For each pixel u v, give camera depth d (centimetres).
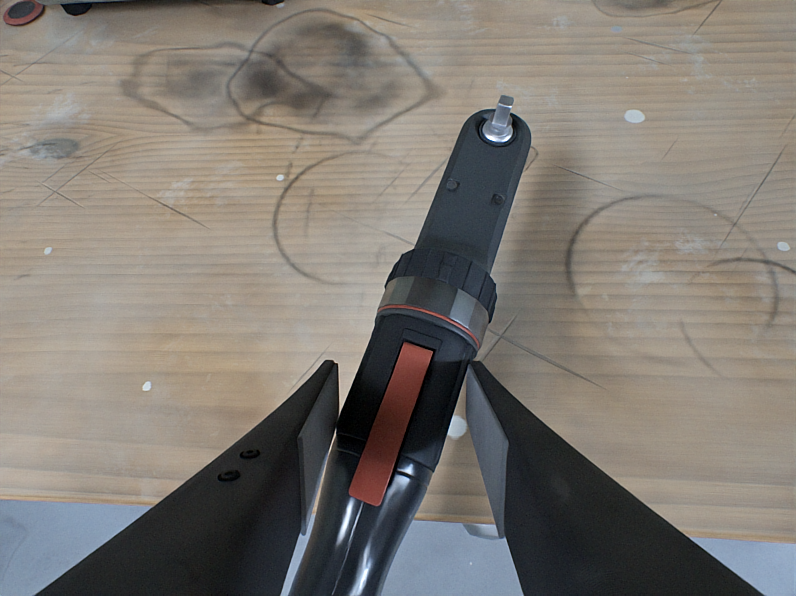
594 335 22.8
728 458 19.9
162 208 28.7
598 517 6.7
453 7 34.3
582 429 21.0
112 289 26.5
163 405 23.2
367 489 12.1
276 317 24.8
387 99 30.9
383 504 12.7
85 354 24.8
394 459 12.4
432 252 15.3
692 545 6.2
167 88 33.3
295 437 9.7
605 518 6.7
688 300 23.1
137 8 37.7
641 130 27.9
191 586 5.5
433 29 33.5
